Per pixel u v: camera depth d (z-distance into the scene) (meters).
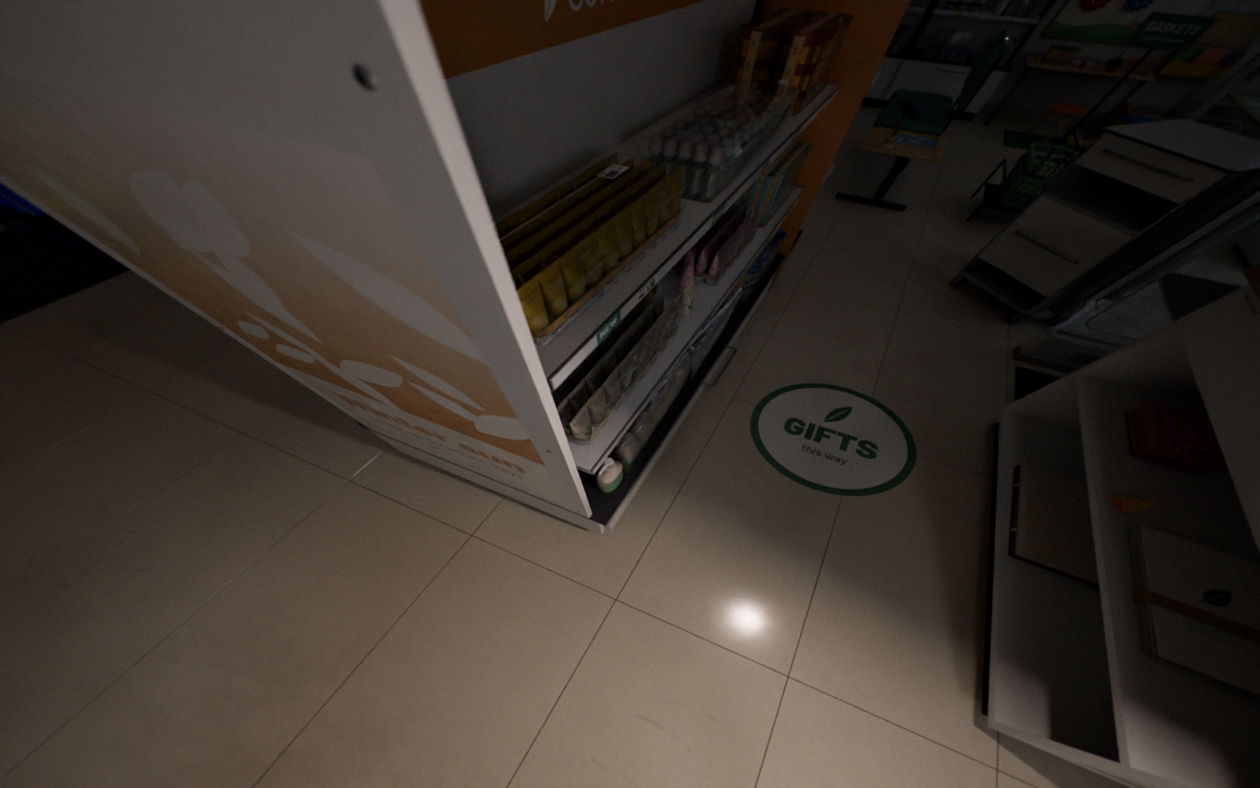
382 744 0.979
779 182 1.160
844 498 1.414
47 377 1.643
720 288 1.097
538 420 0.474
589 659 1.099
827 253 2.380
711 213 0.699
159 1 0.169
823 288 2.167
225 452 1.456
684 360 1.121
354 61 0.158
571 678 1.071
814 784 0.957
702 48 0.985
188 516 1.309
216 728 0.988
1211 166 1.299
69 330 1.811
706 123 0.738
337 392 0.840
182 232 0.388
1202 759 0.722
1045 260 1.790
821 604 1.201
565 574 1.232
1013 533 1.241
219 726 0.991
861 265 2.313
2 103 0.301
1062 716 0.977
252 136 0.222
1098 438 1.152
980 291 2.191
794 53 0.895
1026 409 1.523
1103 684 1.020
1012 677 1.023
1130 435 1.151
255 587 1.185
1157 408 1.133
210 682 1.044
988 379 1.788
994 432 1.609
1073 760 0.865
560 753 0.978
